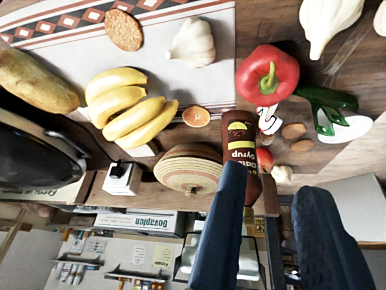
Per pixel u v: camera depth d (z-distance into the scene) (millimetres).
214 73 295
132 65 295
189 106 364
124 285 2709
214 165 421
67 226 2752
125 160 614
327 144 436
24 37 269
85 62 298
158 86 328
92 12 233
